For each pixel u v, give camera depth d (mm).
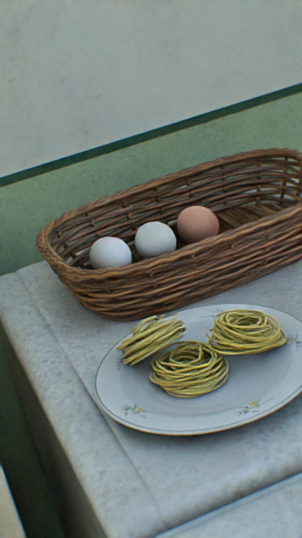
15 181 1074
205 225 954
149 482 665
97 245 939
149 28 1065
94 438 725
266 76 1142
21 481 1228
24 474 1226
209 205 1048
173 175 1026
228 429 701
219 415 694
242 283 904
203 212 960
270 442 677
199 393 732
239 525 609
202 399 731
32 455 1219
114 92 1078
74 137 1080
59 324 908
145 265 836
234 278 892
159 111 1107
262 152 1037
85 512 751
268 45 1127
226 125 1146
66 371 825
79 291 875
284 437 679
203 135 1140
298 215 884
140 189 1012
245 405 699
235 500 651
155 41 1073
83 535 864
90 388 794
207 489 647
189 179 1036
